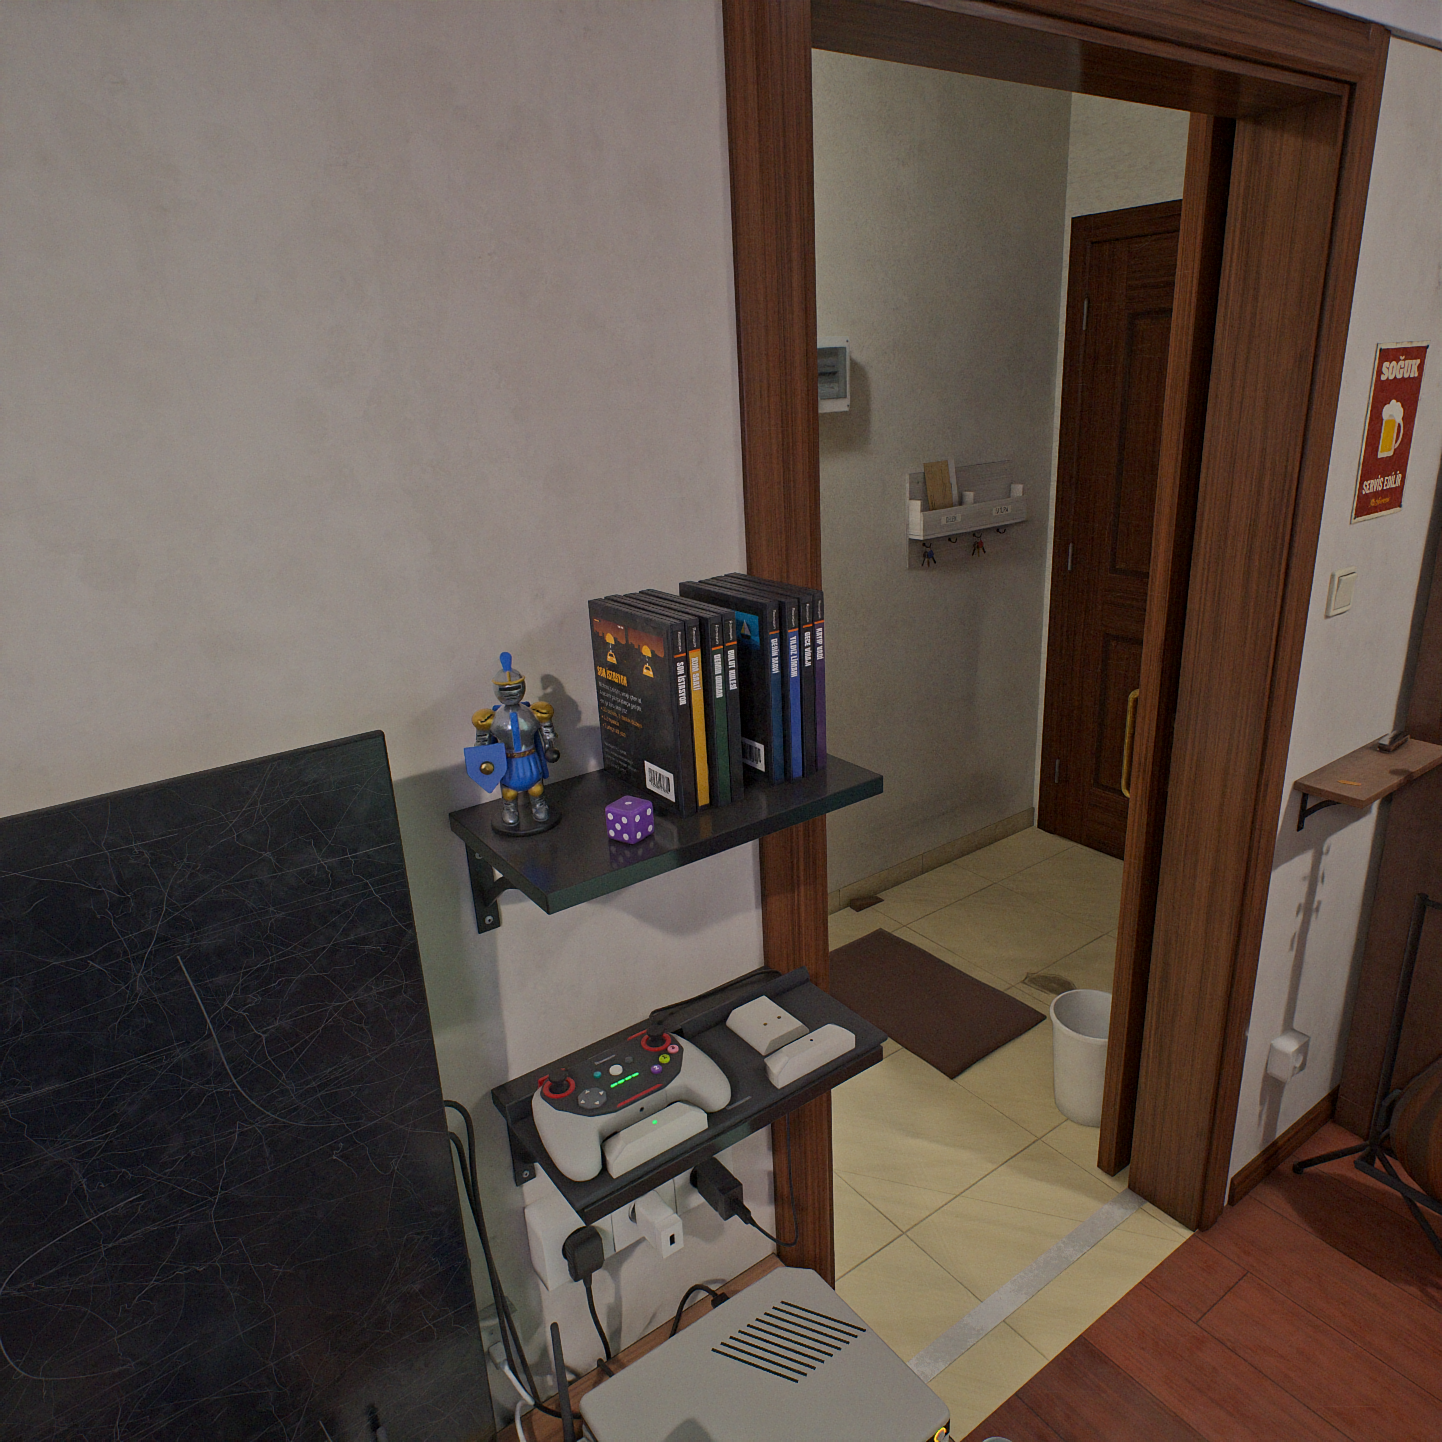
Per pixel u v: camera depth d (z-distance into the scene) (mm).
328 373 766
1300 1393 1823
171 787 672
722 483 998
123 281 679
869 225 2884
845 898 3503
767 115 916
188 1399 804
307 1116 798
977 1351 1929
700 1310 1229
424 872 912
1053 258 3354
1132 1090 2255
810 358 1012
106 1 639
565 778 975
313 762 723
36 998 659
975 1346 1939
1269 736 1793
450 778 904
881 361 3030
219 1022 735
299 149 720
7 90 622
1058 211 3315
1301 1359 1883
